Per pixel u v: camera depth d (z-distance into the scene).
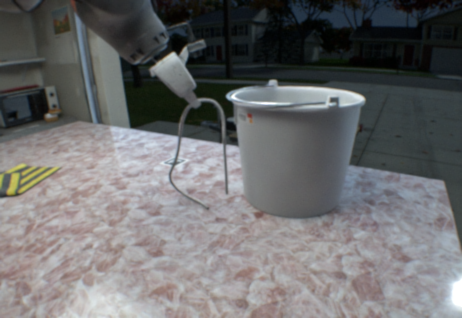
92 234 0.580
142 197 0.740
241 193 0.752
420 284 0.418
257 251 0.528
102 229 0.599
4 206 0.684
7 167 0.958
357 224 0.597
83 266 0.484
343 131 0.551
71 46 1.770
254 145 0.594
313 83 10.648
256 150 0.595
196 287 0.444
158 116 5.508
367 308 0.386
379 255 0.497
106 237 0.571
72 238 0.564
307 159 0.558
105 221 0.629
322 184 0.594
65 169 0.932
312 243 0.545
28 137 1.355
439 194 0.699
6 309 0.372
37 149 1.156
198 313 0.393
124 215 0.655
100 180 0.844
